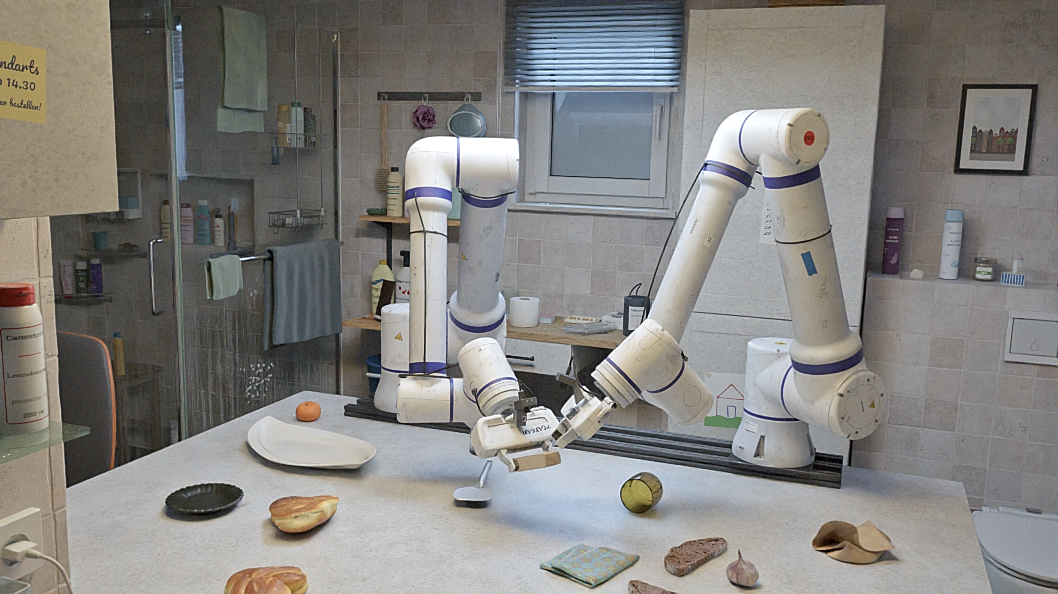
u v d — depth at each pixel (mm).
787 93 2843
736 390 3034
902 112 3060
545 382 3678
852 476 2223
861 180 2798
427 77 3674
